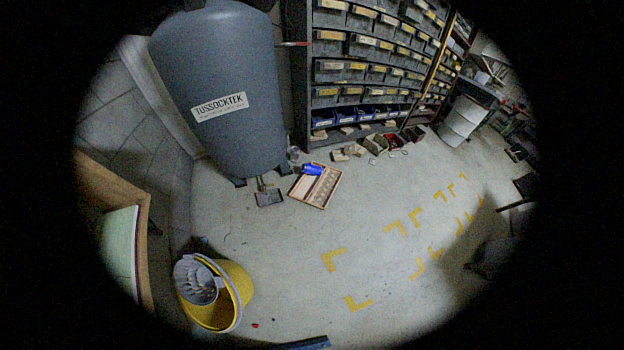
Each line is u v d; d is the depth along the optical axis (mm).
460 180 787
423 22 249
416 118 1194
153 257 244
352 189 813
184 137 780
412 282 377
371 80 606
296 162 952
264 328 246
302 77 558
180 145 803
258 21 175
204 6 84
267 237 631
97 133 150
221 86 268
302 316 314
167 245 357
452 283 284
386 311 284
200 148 928
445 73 589
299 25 325
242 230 649
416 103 846
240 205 748
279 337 210
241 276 408
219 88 269
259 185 839
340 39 353
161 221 404
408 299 306
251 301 362
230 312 246
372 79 600
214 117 335
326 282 459
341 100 681
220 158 512
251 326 246
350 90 606
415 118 1191
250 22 164
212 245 566
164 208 467
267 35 235
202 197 766
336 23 294
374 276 453
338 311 328
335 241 615
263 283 449
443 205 670
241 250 569
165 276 231
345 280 459
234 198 776
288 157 981
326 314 320
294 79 669
